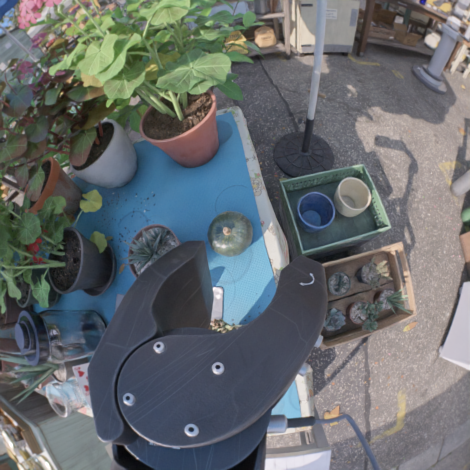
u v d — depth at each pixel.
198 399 0.050
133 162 0.396
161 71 0.164
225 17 0.187
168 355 0.063
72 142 0.277
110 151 0.319
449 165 0.982
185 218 0.387
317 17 0.382
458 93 1.108
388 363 0.798
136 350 0.064
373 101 1.229
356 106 1.238
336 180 0.870
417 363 0.745
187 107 0.310
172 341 0.068
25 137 0.179
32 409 0.286
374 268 0.688
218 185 0.393
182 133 0.300
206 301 0.146
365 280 0.685
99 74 0.129
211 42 0.272
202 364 0.061
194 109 0.305
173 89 0.155
